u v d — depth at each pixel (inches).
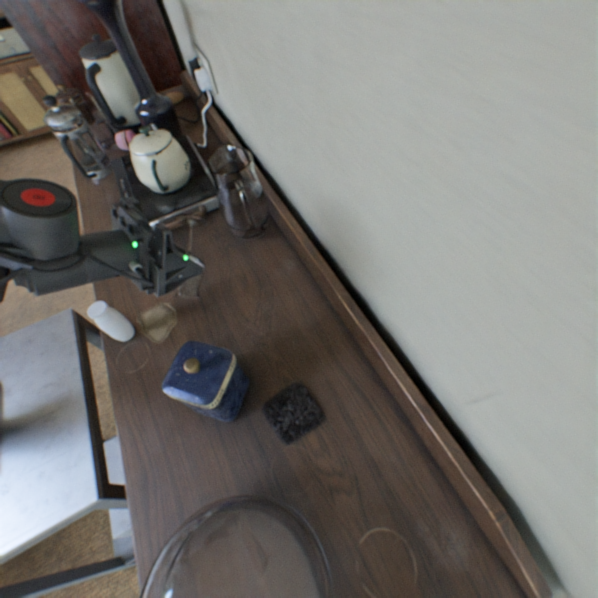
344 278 25.97
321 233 26.30
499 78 8.22
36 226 11.53
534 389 11.85
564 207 8.12
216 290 28.73
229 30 25.19
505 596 16.67
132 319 27.95
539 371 11.24
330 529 18.72
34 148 112.27
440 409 20.06
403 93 11.37
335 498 19.50
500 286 11.16
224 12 24.49
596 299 8.41
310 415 22.03
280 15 16.95
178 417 23.04
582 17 6.44
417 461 20.11
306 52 16.14
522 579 16.09
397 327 20.65
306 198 25.89
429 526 18.36
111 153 42.33
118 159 38.33
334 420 21.90
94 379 63.51
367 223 18.19
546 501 14.28
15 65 95.44
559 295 9.29
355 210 18.85
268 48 20.04
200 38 34.74
